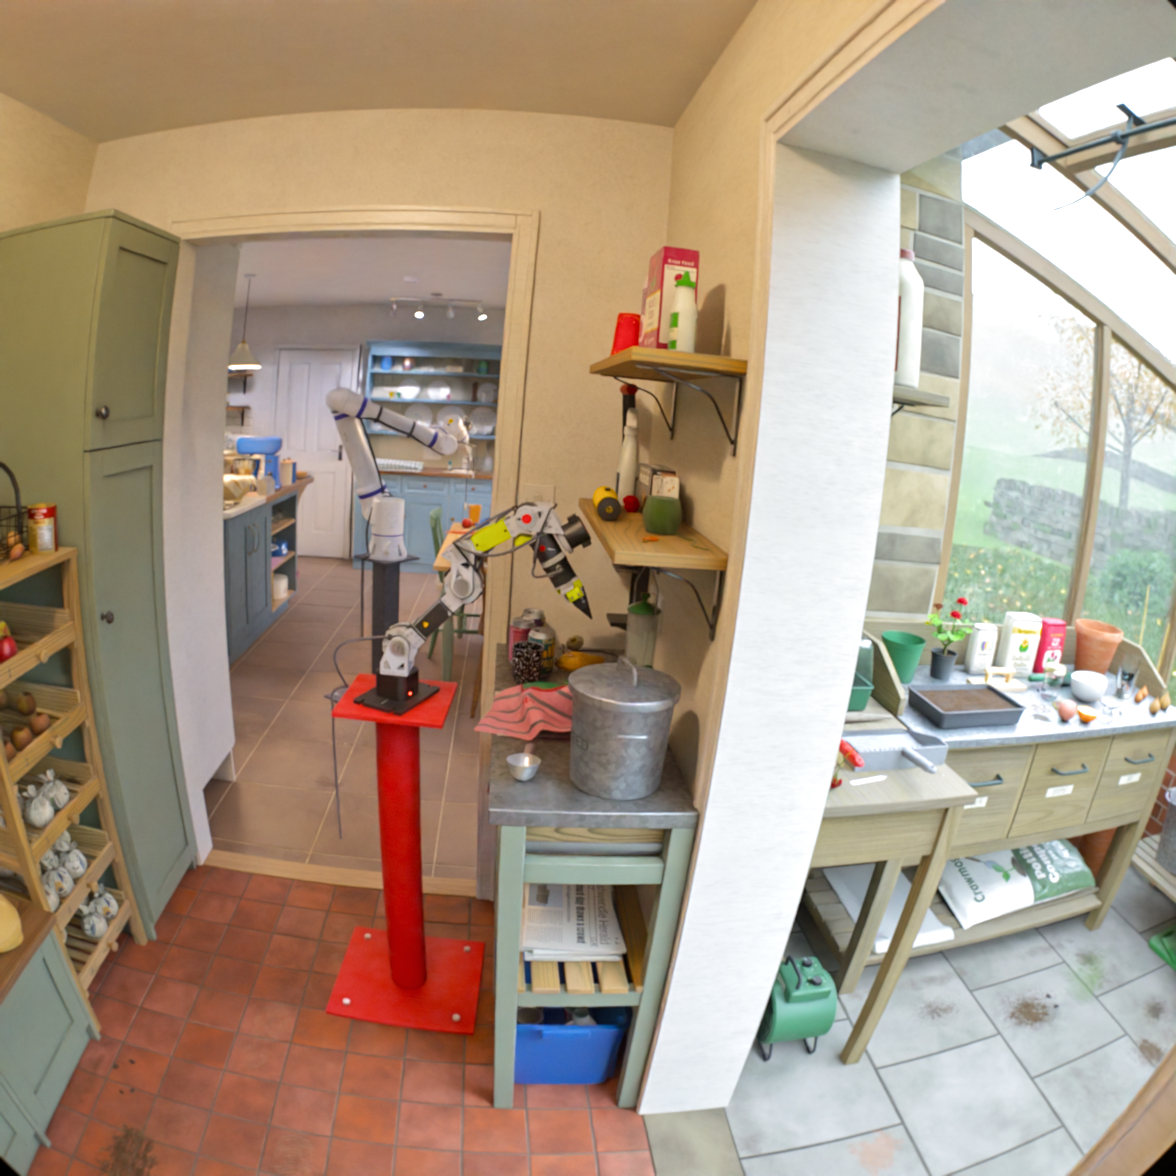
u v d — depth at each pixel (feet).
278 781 9.400
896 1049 5.264
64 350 4.541
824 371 3.538
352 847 8.177
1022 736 5.484
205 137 5.548
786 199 3.320
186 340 6.341
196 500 7.666
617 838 4.319
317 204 5.866
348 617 16.999
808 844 4.161
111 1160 3.059
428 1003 5.772
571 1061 4.892
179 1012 4.948
